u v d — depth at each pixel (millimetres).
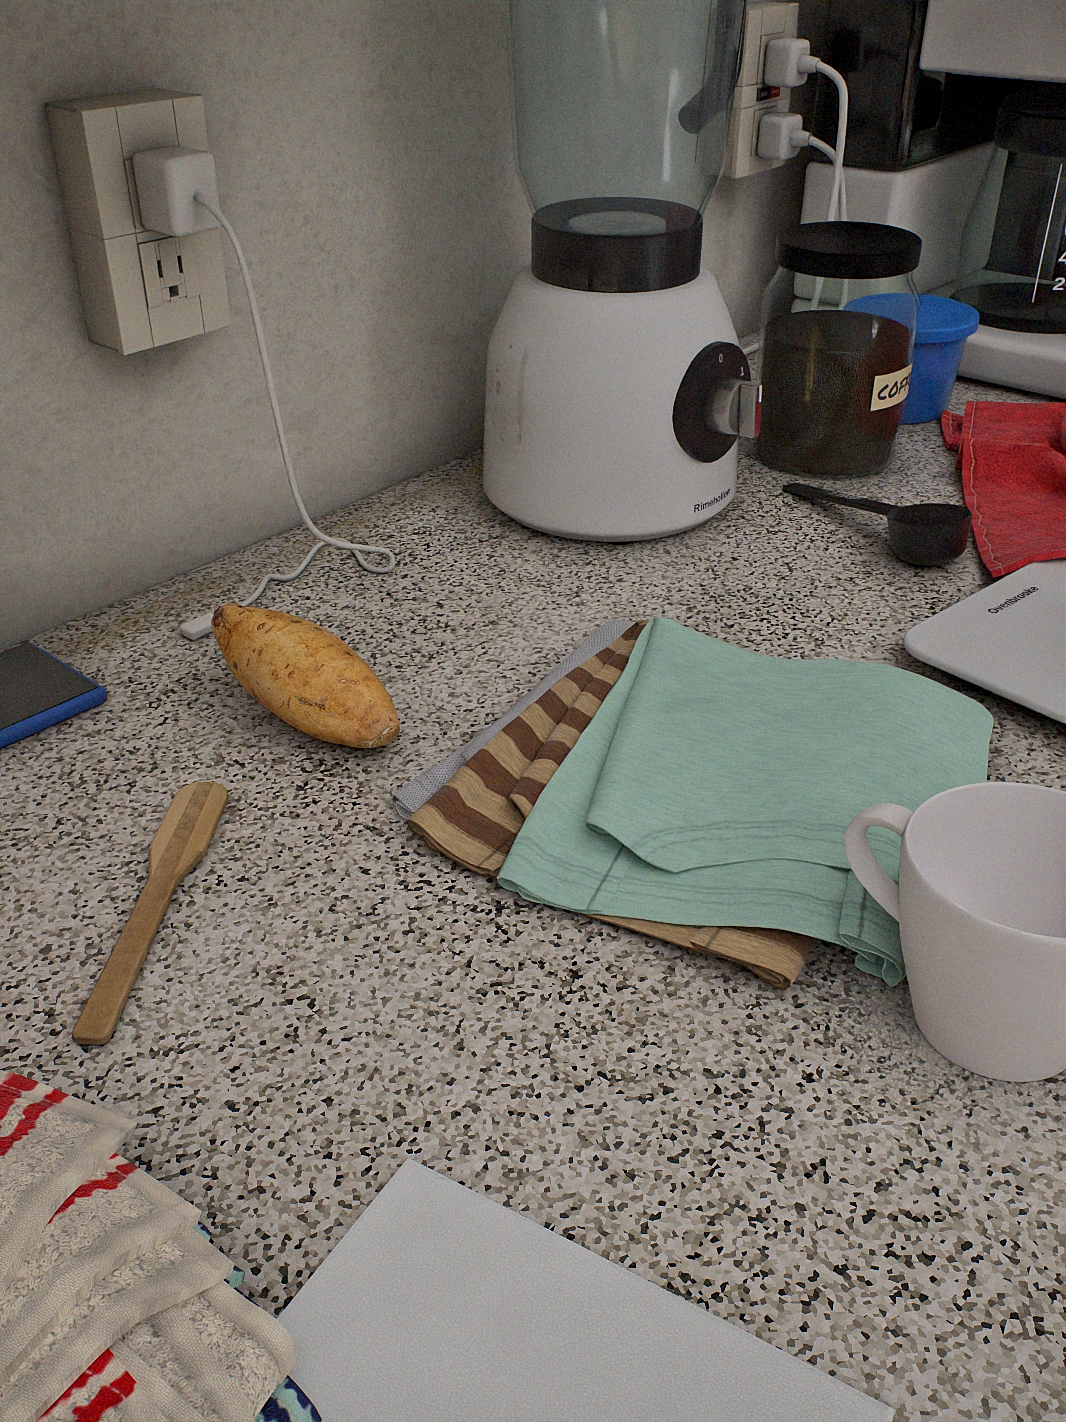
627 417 798
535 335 803
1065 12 943
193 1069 485
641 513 828
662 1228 428
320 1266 414
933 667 719
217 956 534
